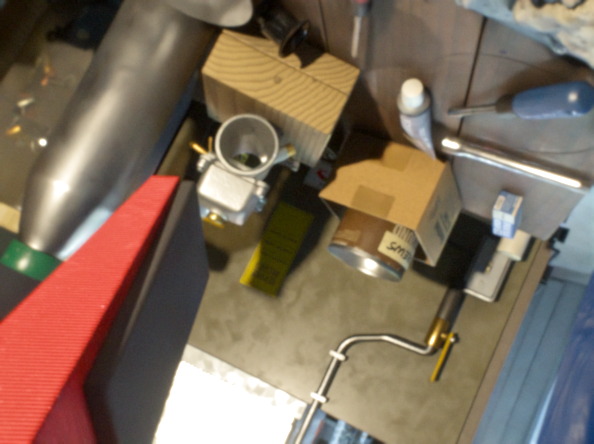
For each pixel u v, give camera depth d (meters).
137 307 0.065
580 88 0.547
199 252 0.085
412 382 1.261
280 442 1.284
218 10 0.678
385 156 0.858
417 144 0.801
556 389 1.790
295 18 0.657
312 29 0.686
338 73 0.714
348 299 1.312
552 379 4.125
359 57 0.695
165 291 0.072
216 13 0.680
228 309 1.338
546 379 4.160
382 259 0.856
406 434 1.241
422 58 0.642
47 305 0.063
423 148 0.794
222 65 0.705
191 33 0.723
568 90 0.550
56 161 0.681
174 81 0.722
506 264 1.246
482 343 1.262
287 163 0.766
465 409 1.239
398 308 1.296
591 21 0.436
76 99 0.701
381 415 1.254
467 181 0.880
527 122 0.668
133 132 0.700
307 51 0.715
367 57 0.688
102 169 0.687
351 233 0.869
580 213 3.477
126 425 0.062
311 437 1.629
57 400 0.053
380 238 0.858
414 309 1.292
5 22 0.920
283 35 0.650
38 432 0.051
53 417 0.053
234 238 1.371
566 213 0.837
